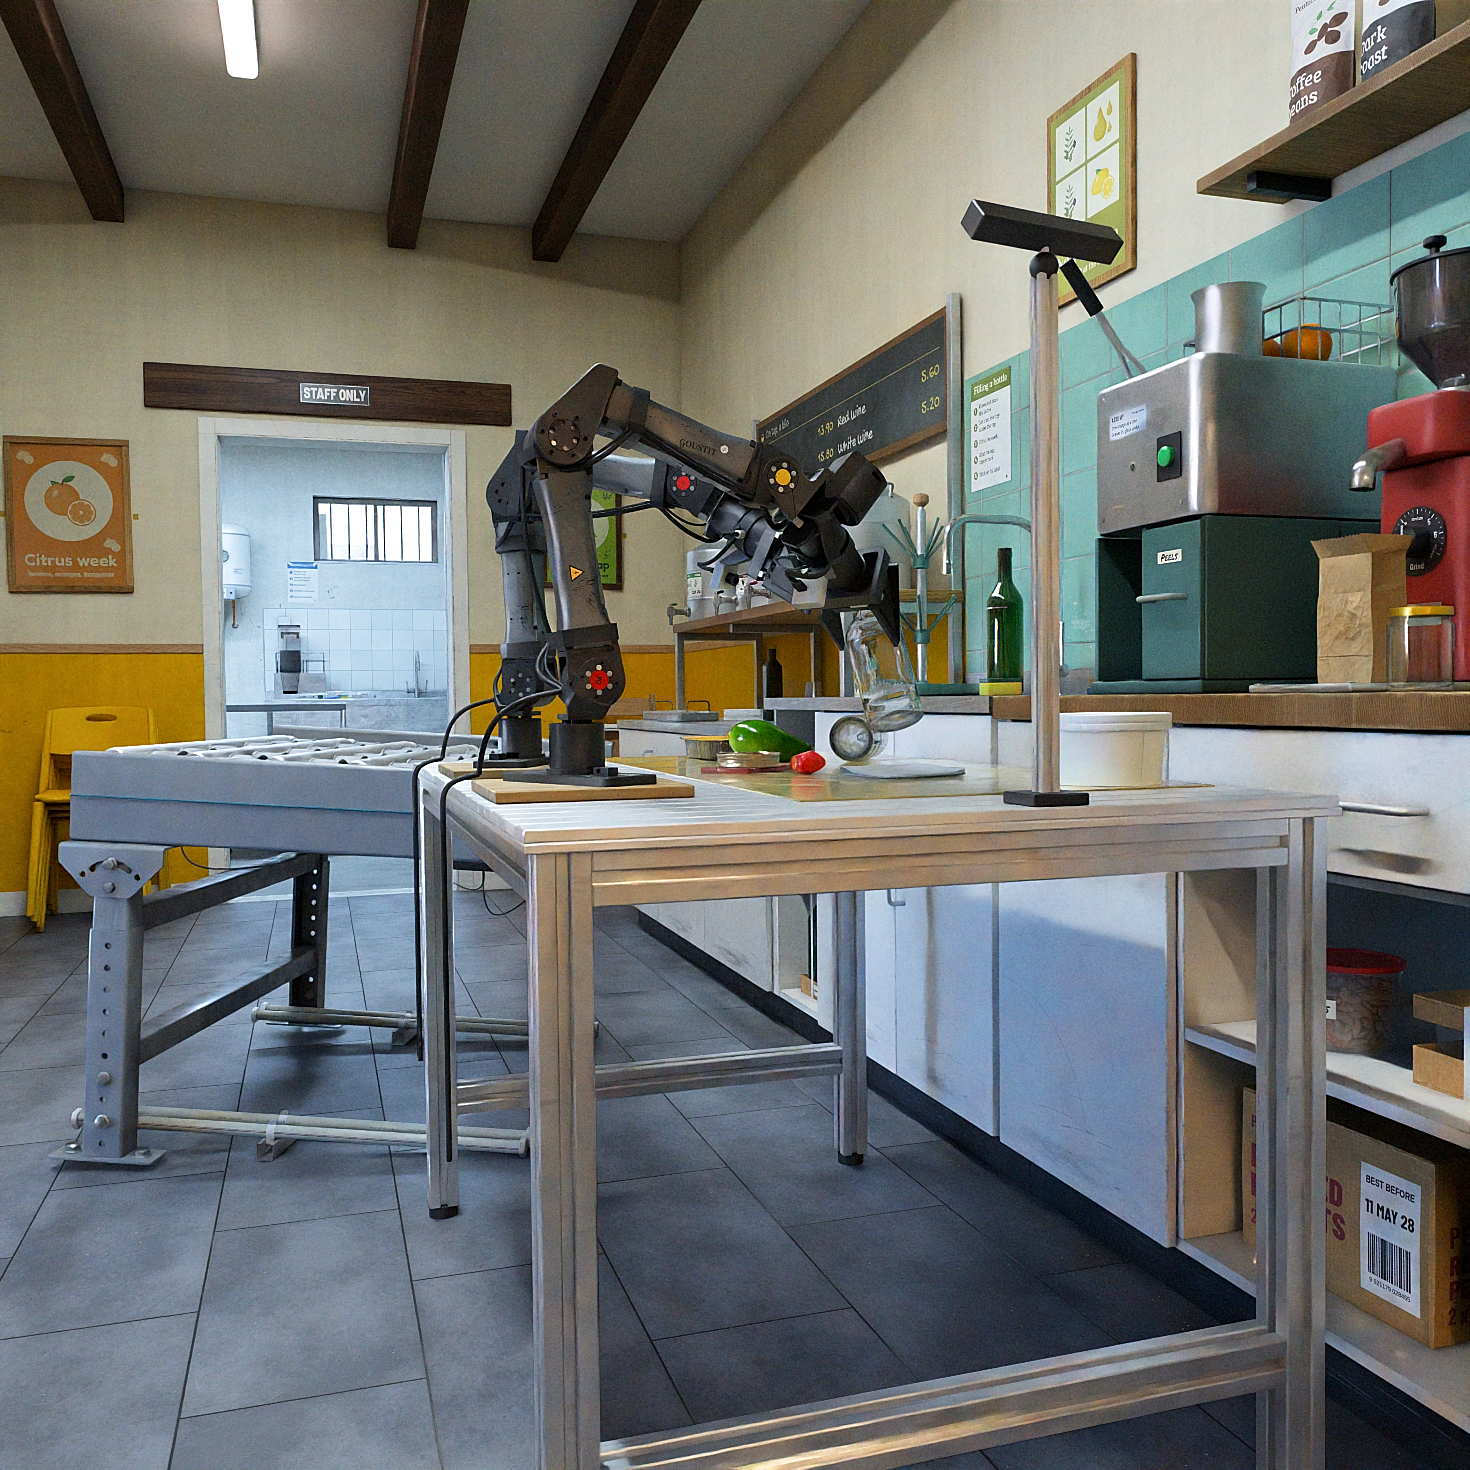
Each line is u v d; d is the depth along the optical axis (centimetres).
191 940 488.3
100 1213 227.5
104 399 556.0
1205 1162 184.0
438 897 222.6
